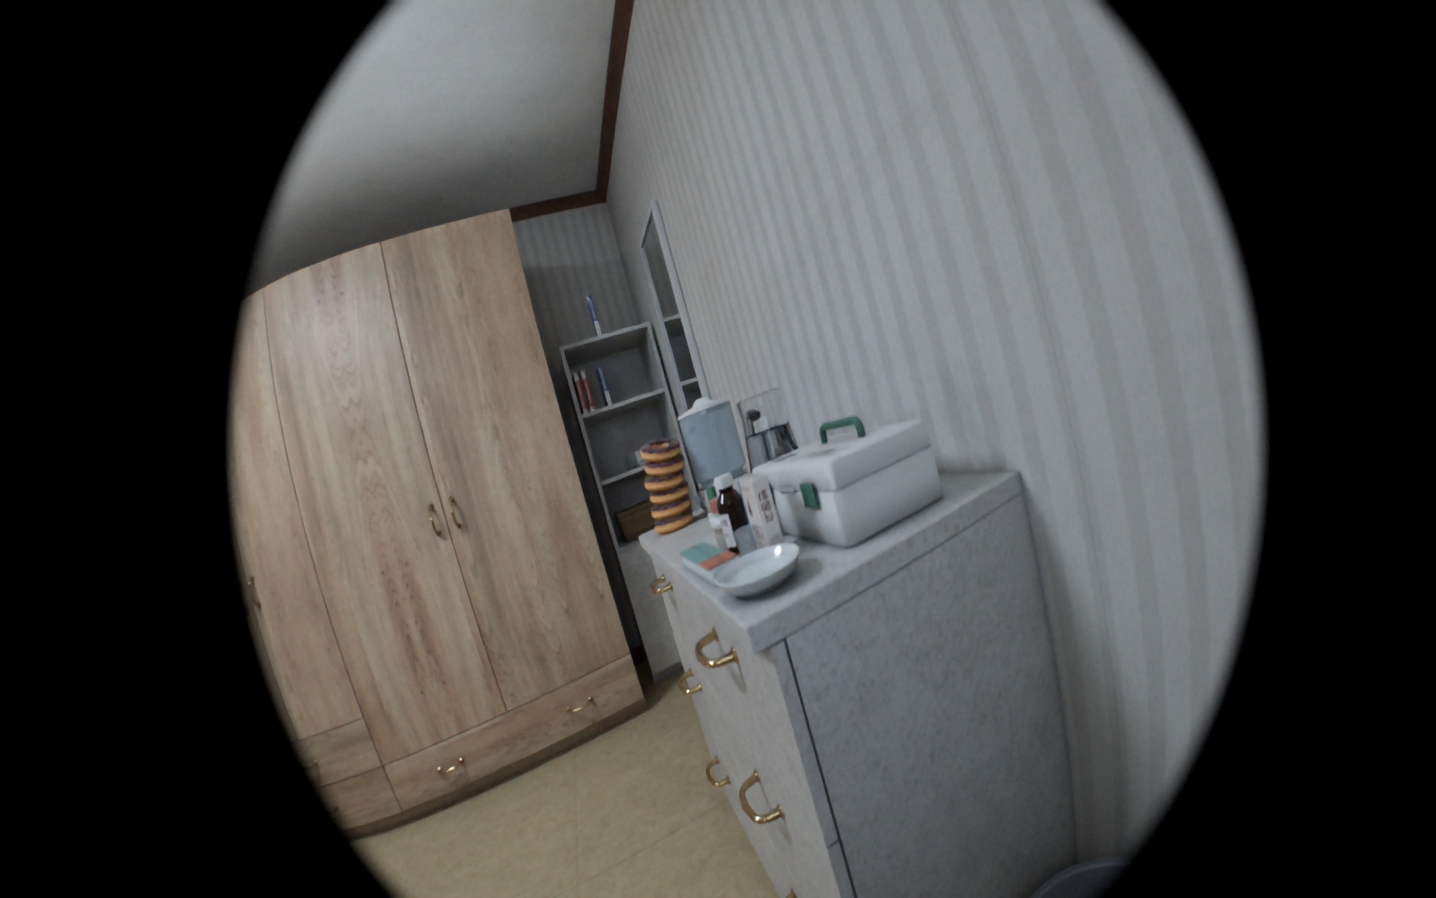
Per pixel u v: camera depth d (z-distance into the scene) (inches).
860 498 22.92
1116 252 17.10
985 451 26.39
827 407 40.89
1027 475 24.11
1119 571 20.31
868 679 20.24
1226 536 15.30
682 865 45.59
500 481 72.22
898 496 23.76
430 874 51.83
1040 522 24.02
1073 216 18.33
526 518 73.33
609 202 100.22
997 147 20.57
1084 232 18.09
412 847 58.11
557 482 75.38
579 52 63.77
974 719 22.43
